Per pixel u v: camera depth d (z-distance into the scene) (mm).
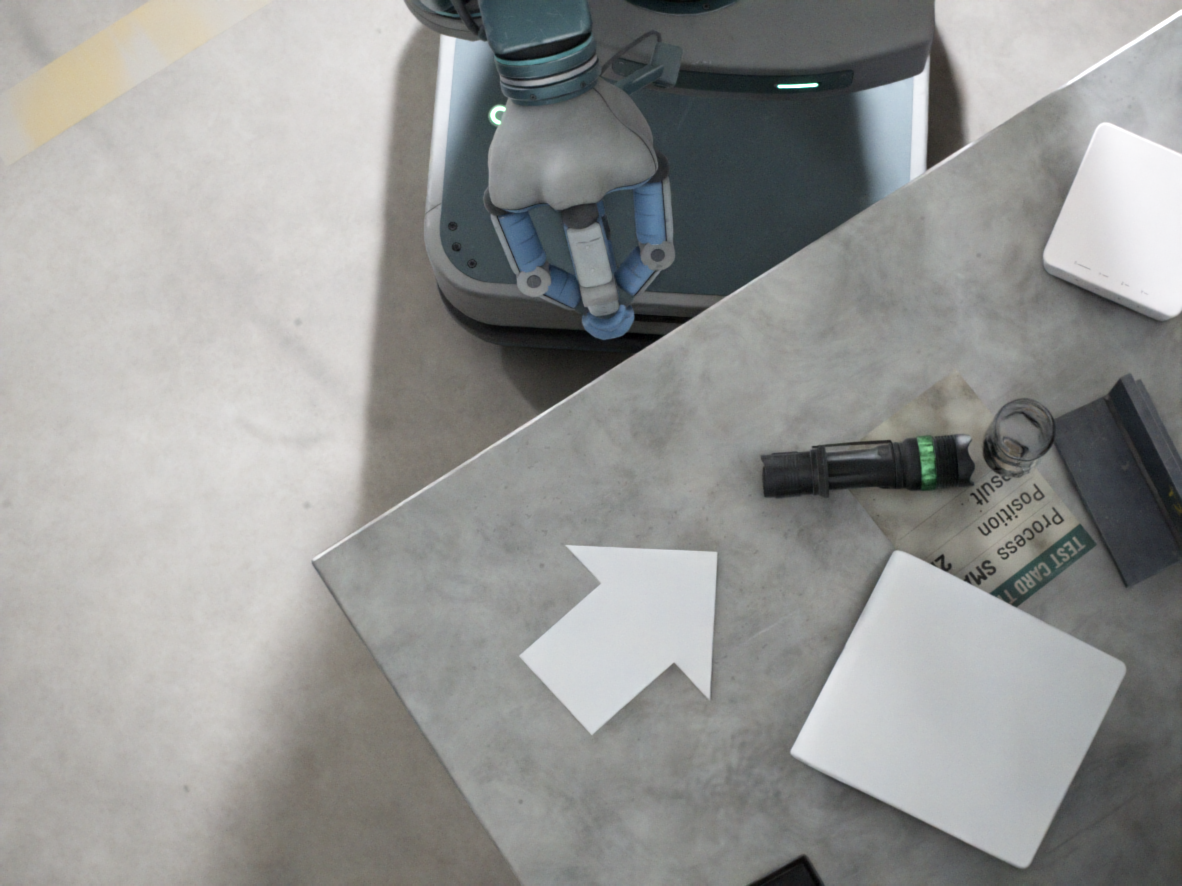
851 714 1634
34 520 2623
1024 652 1642
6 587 2611
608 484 1698
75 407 2645
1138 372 1701
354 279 2662
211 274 2668
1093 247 1684
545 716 1669
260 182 2686
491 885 2538
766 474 1665
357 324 2653
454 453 2623
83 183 2692
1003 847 1621
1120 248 1683
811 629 1675
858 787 1626
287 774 2565
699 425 1703
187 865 2551
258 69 2710
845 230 1726
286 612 2597
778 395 1706
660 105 2425
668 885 1646
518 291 2395
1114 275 1680
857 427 1700
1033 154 1732
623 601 1679
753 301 1718
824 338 1712
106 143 2700
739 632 1676
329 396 2639
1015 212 1725
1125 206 1688
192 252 2673
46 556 2616
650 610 1678
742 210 2402
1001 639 1643
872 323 1713
